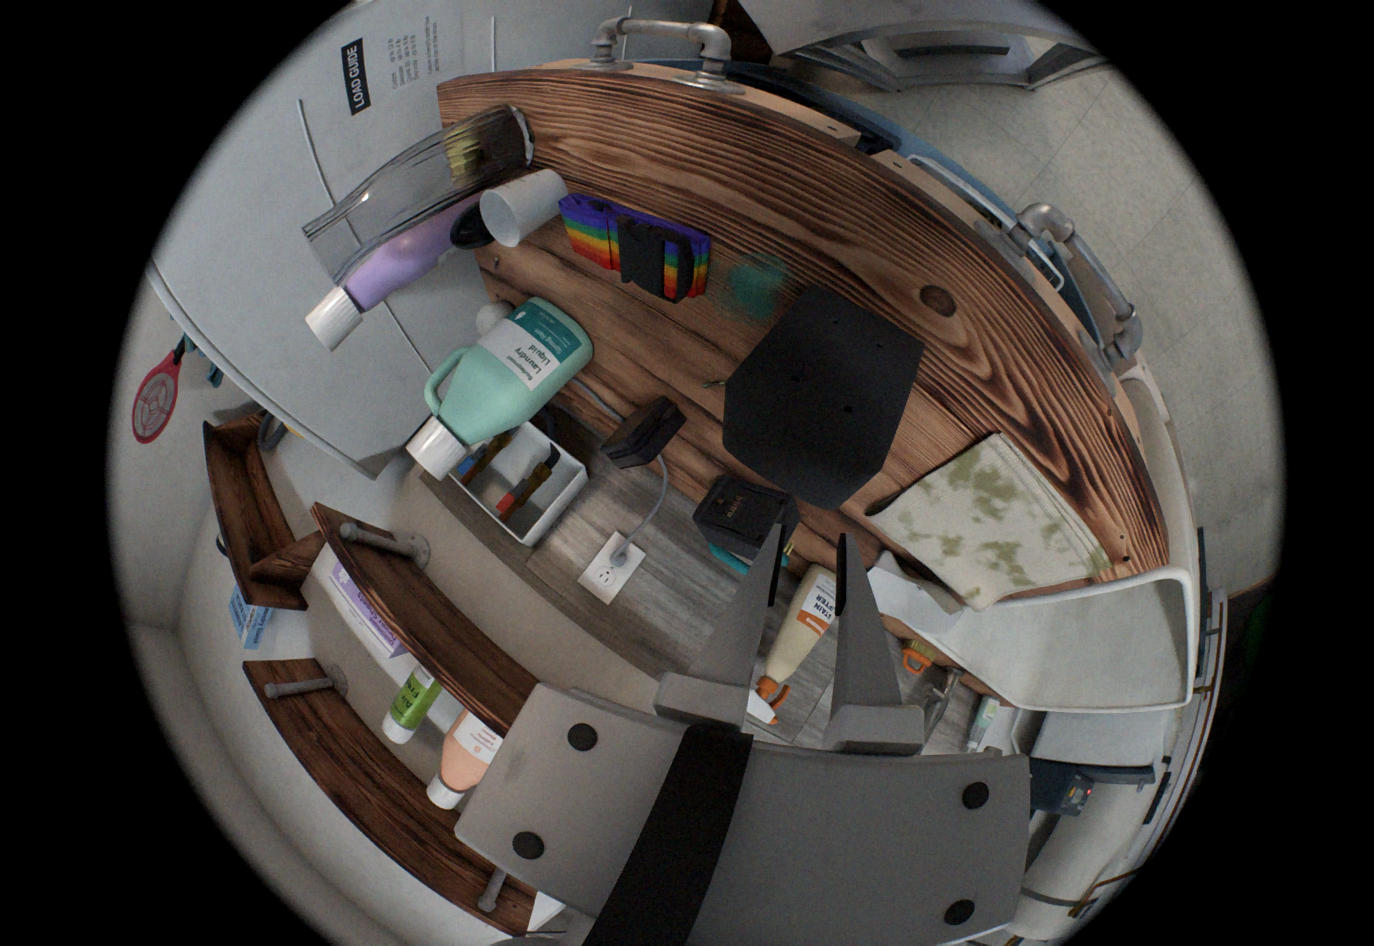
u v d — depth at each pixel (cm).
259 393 21.4
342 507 55.1
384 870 25.4
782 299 23.6
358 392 39.4
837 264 18.9
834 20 10.9
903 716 6.4
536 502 63.3
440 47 10.8
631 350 40.3
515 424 41.1
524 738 5.8
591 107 16.0
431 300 42.9
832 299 20.4
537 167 23.0
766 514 44.7
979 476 23.0
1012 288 12.6
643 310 33.3
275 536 46.0
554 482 65.1
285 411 27.2
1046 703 48.9
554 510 59.4
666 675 8.0
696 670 8.3
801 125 13.7
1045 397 15.3
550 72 14.3
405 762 41.8
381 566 41.4
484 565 59.2
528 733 5.9
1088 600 53.0
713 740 5.8
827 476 16.7
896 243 15.4
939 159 46.9
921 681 65.3
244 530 35.9
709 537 50.2
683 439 51.0
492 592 58.0
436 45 10.2
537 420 68.9
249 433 47.5
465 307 50.5
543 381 39.9
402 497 59.3
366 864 23.7
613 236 23.9
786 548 56.5
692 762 5.4
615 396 52.7
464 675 36.1
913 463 27.9
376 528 51.0
